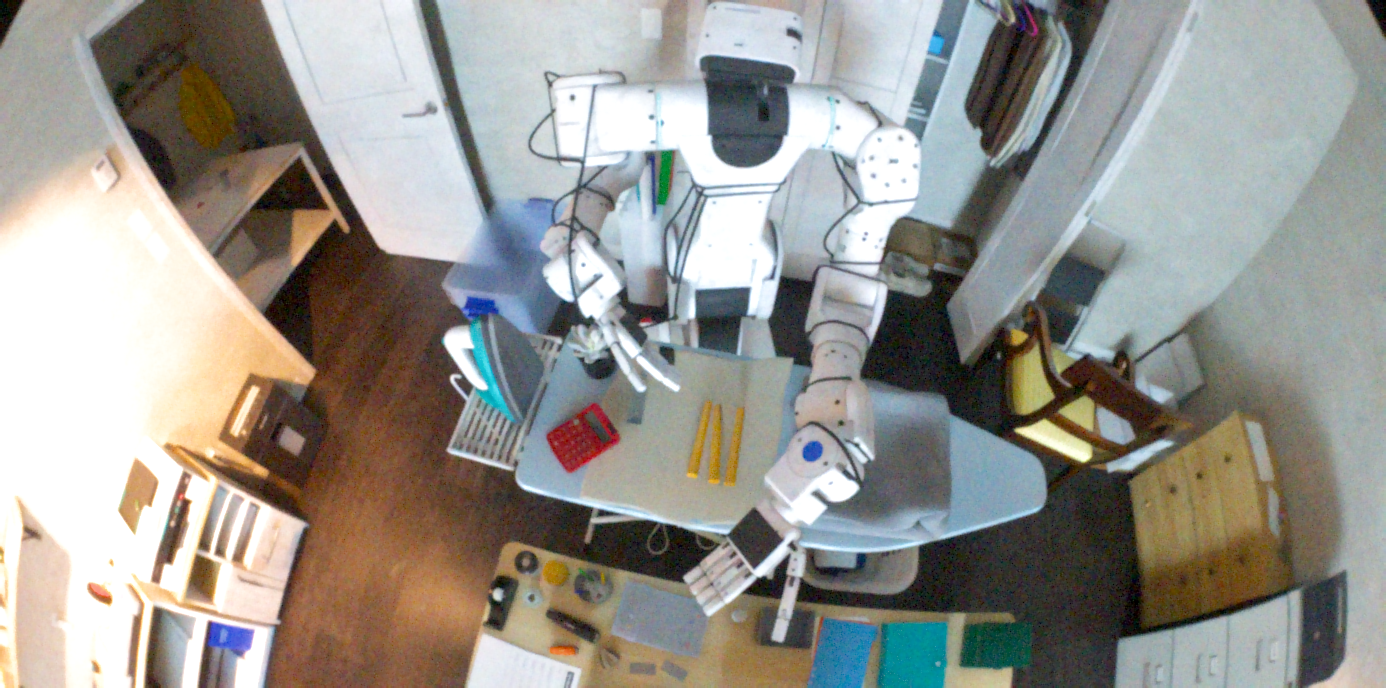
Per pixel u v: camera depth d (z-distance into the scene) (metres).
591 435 0.823
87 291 0.550
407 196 1.896
